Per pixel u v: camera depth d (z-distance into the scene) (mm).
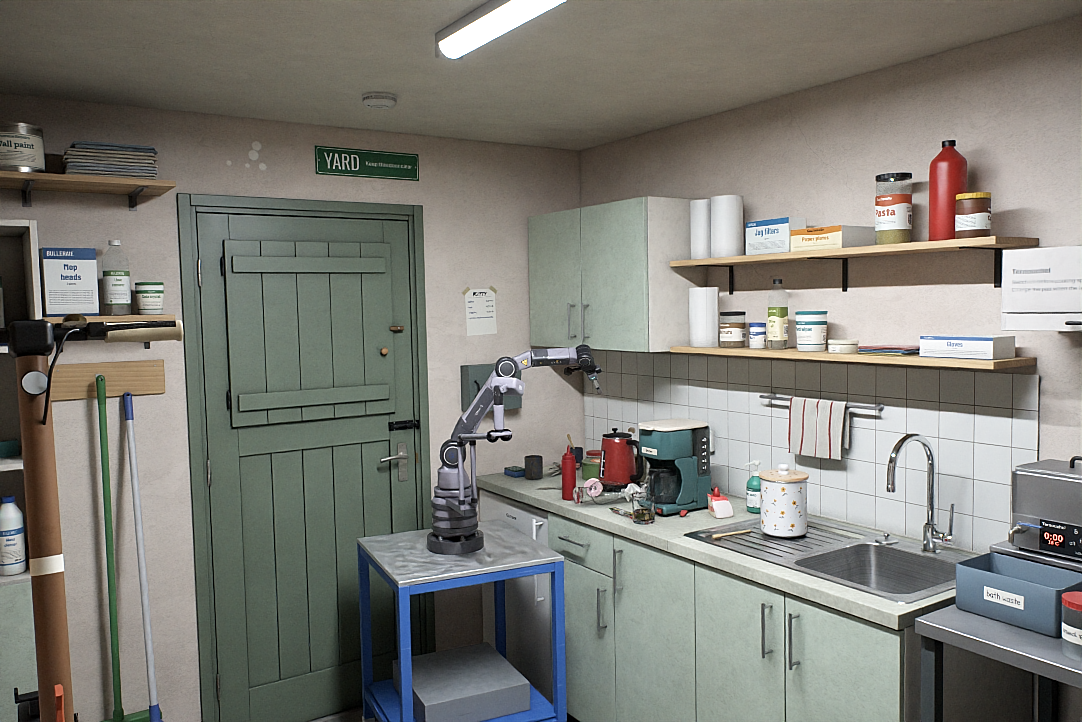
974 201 2285
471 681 3064
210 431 3194
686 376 3505
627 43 2379
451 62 2529
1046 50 2297
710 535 2782
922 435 2645
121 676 3065
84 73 2577
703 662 2632
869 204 2765
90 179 2691
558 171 3983
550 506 3275
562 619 2991
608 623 3025
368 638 3272
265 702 3355
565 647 3260
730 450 3322
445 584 2806
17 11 2041
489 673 3127
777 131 3059
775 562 2459
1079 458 2089
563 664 3002
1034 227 2346
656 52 2471
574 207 4041
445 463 3054
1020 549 2146
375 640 3605
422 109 3127
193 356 3134
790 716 2356
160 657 3133
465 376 3712
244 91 2821
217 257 3179
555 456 4047
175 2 1997
